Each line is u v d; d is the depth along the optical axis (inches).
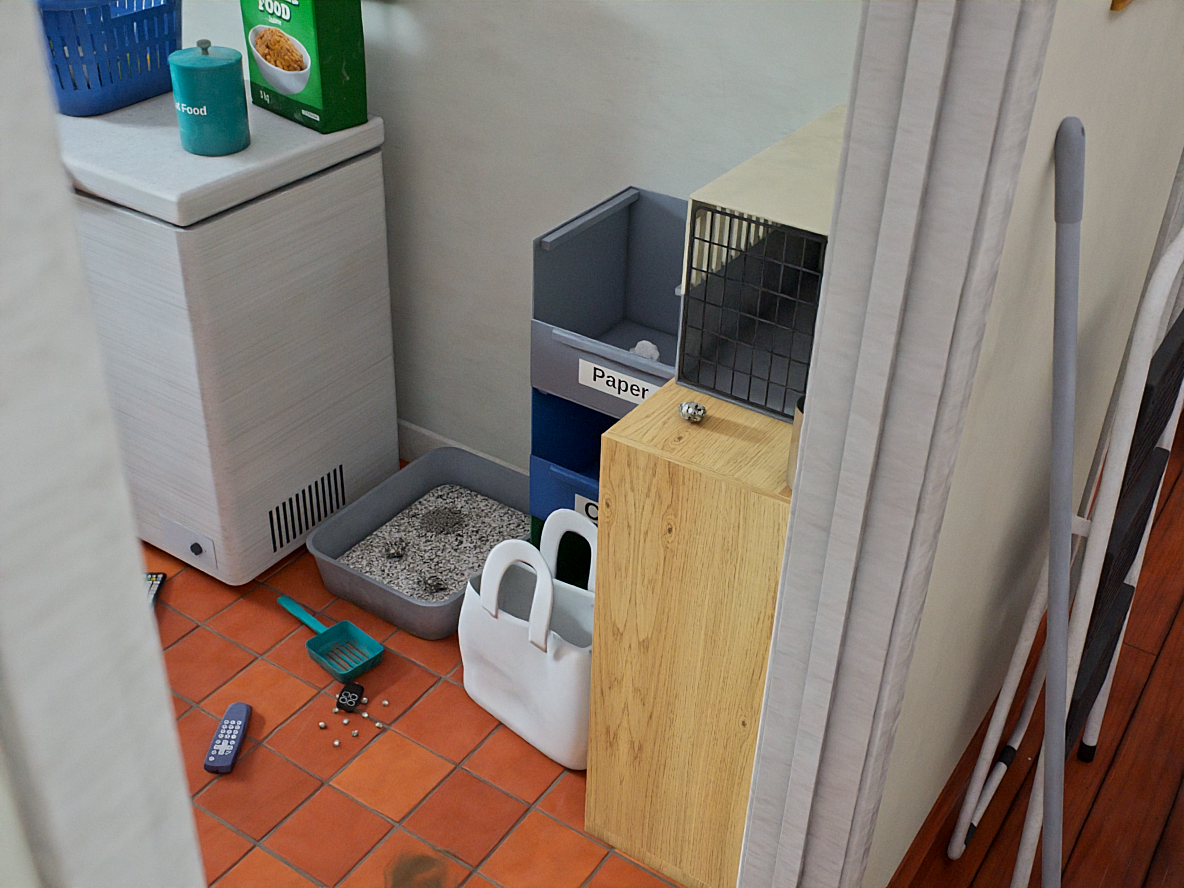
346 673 92.73
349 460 105.95
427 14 94.88
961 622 65.67
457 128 98.06
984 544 63.94
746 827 62.91
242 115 88.15
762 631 66.76
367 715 90.78
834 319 47.38
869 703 54.65
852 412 48.15
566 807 84.81
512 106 94.26
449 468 112.57
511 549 83.38
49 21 88.98
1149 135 65.58
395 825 83.22
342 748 88.51
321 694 92.75
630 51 86.75
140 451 98.43
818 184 67.26
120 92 94.70
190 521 98.87
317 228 93.79
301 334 96.05
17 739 14.43
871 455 48.52
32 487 13.22
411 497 110.35
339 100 91.91
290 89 92.61
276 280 91.98
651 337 93.79
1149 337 58.28
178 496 98.24
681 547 67.33
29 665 13.96
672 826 77.95
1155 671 97.59
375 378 105.31
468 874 80.13
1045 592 68.45
